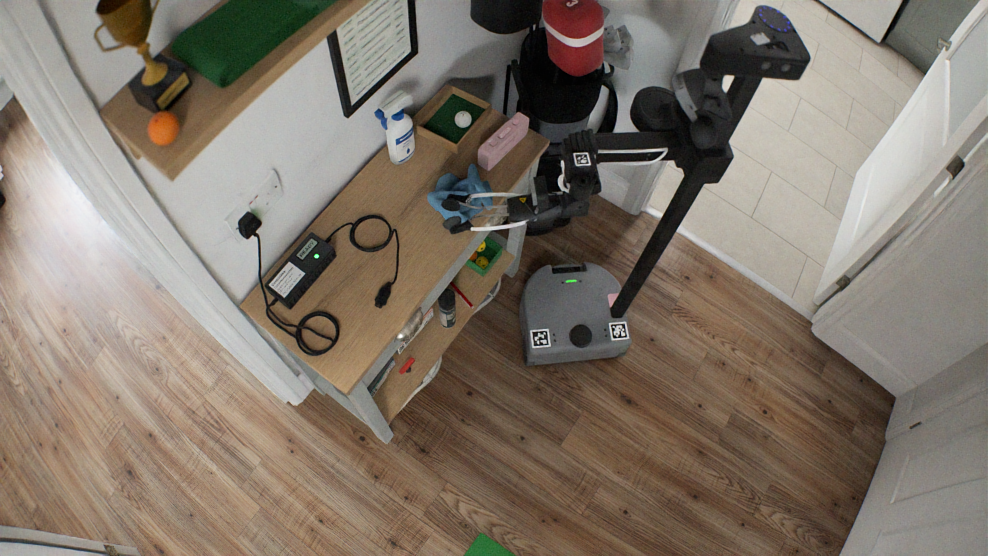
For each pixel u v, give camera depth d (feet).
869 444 6.224
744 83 3.136
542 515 5.947
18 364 6.300
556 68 4.822
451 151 4.895
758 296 7.115
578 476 6.137
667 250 7.360
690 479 6.119
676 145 3.884
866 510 5.631
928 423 5.264
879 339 6.108
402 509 5.935
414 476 6.096
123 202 2.698
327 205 4.752
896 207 5.331
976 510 3.524
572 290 6.508
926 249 4.627
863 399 6.500
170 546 5.536
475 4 4.382
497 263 6.589
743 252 7.386
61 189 7.576
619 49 4.541
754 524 5.862
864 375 6.646
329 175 4.527
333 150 4.377
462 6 4.763
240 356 4.965
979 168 3.566
